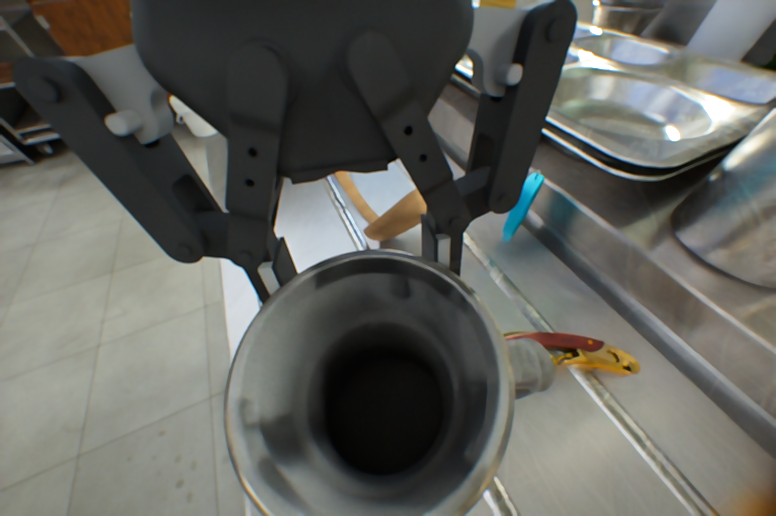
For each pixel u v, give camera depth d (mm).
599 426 192
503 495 169
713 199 197
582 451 184
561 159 296
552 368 101
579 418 195
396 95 69
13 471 871
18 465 880
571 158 297
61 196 1708
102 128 70
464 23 70
